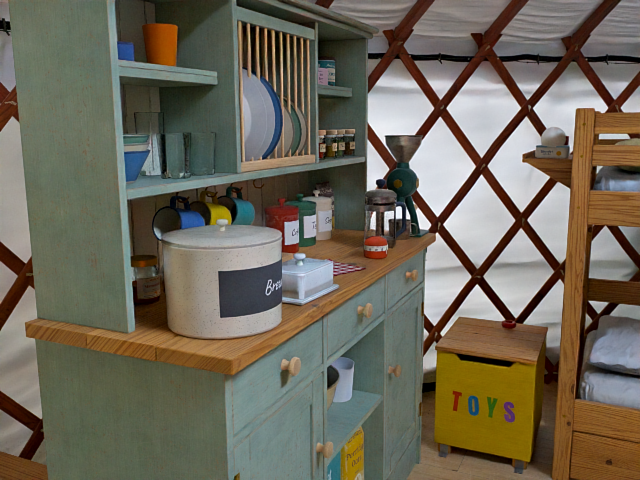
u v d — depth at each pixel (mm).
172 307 1154
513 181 2863
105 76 1085
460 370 2313
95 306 1188
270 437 1246
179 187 1273
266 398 1218
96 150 1122
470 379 2303
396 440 2071
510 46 2741
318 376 1440
